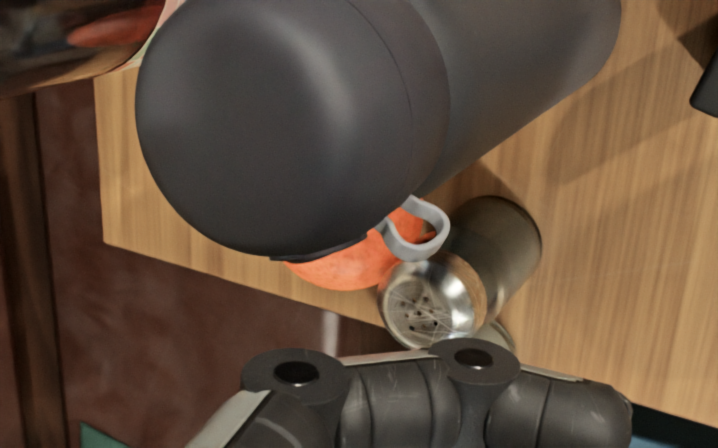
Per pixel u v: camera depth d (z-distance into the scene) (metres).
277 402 0.175
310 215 0.187
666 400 0.392
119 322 0.959
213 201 0.196
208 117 0.188
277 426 0.169
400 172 0.194
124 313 0.950
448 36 0.212
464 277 0.333
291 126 0.180
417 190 0.226
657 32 0.344
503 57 0.234
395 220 0.357
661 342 0.384
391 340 1.025
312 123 0.178
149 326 0.938
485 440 0.197
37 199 0.964
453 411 0.192
